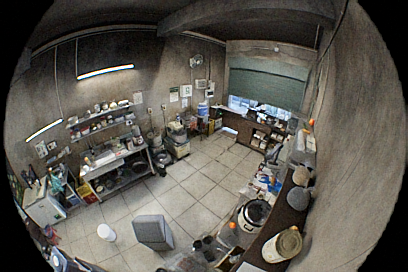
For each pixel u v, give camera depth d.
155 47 2.195
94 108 1.653
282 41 2.446
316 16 0.457
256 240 0.410
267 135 3.789
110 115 2.075
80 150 1.699
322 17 0.407
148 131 2.946
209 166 3.095
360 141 0.220
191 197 2.280
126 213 1.742
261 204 1.022
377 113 0.108
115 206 1.801
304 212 0.488
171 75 2.827
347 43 0.261
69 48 0.831
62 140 1.308
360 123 0.236
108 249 1.003
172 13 1.543
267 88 3.404
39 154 0.768
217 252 0.852
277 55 2.802
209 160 3.297
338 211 0.211
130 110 2.396
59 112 1.140
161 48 2.307
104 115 1.969
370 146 0.144
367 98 0.173
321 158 0.692
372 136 0.137
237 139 4.035
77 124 1.538
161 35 2.030
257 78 3.507
